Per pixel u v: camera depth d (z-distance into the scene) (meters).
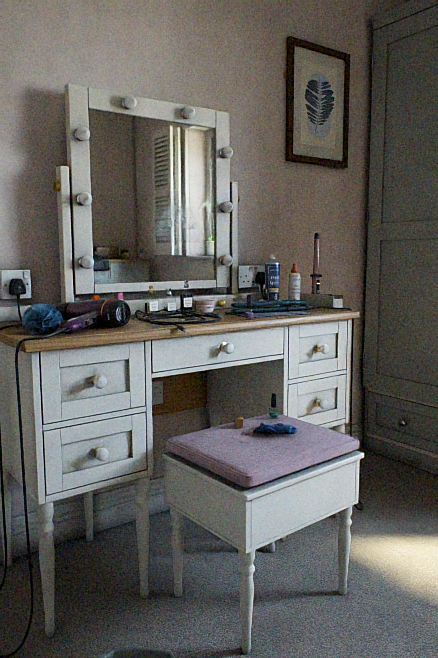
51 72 1.684
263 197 2.219
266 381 1.823
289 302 1.855
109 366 1.402
